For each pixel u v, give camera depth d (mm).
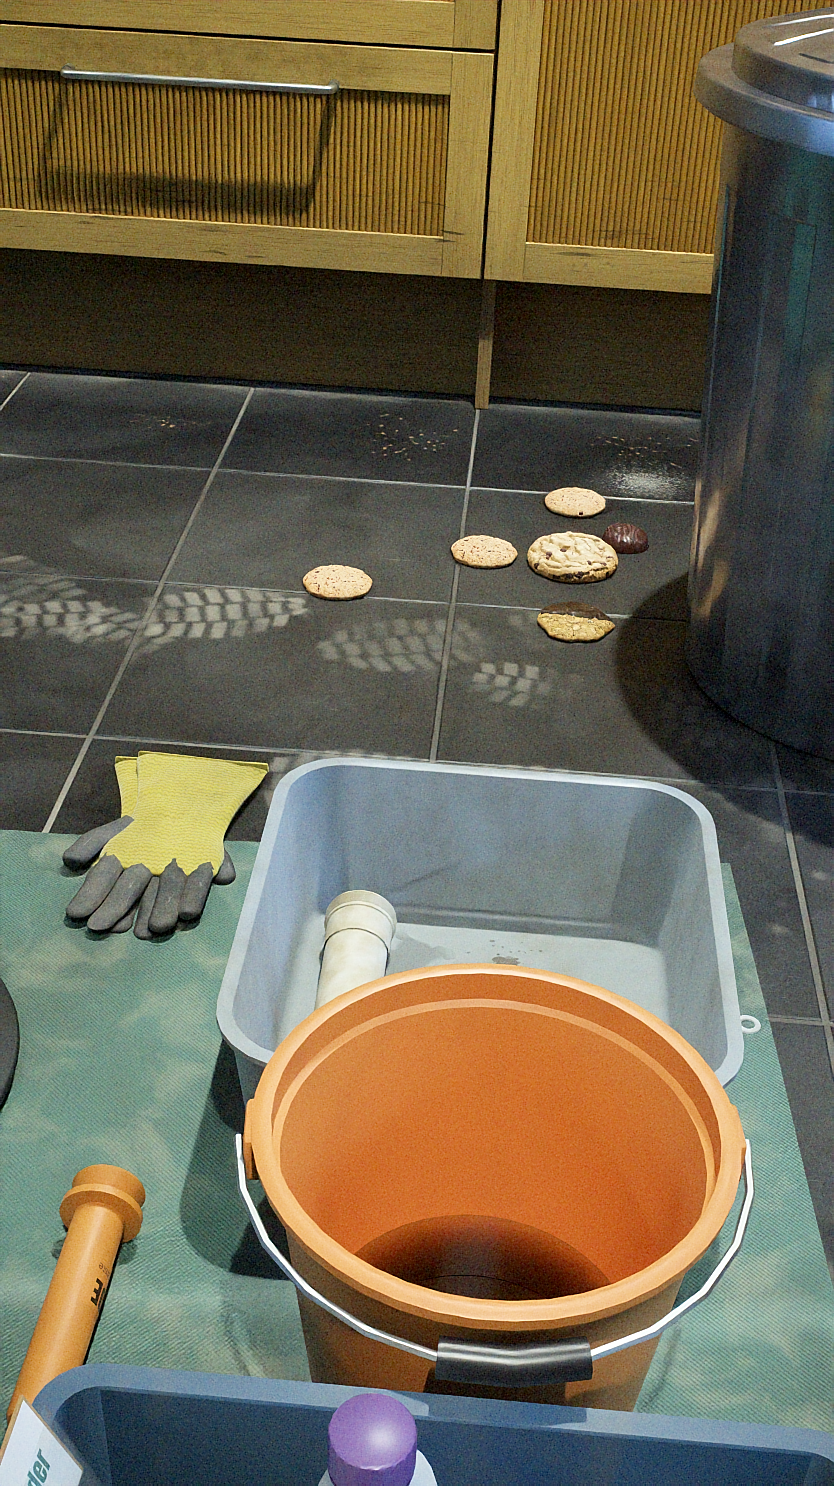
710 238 2047
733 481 1442
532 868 1249
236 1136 781
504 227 2054
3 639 1614
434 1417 684
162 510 1885
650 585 1778
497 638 1661
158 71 1988
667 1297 754
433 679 1585
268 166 2043
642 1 1913
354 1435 593
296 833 1213
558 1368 681
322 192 2053
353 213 2065
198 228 2084
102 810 1376
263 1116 775
